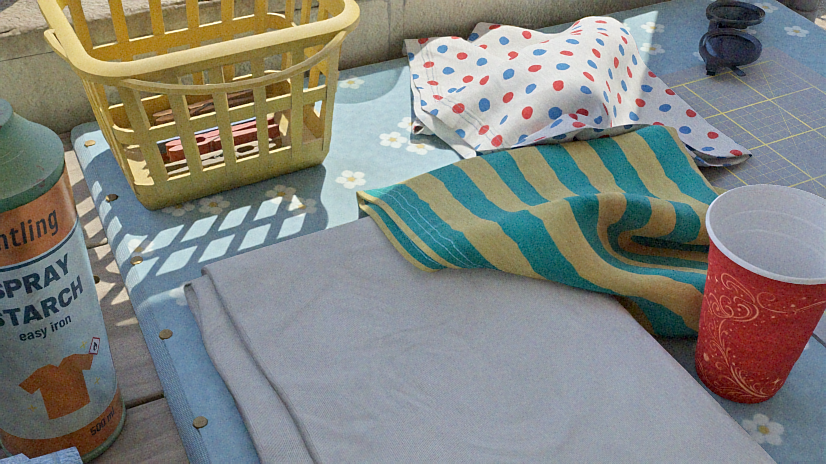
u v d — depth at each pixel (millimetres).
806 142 767
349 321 579
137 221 671
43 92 750
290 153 696
